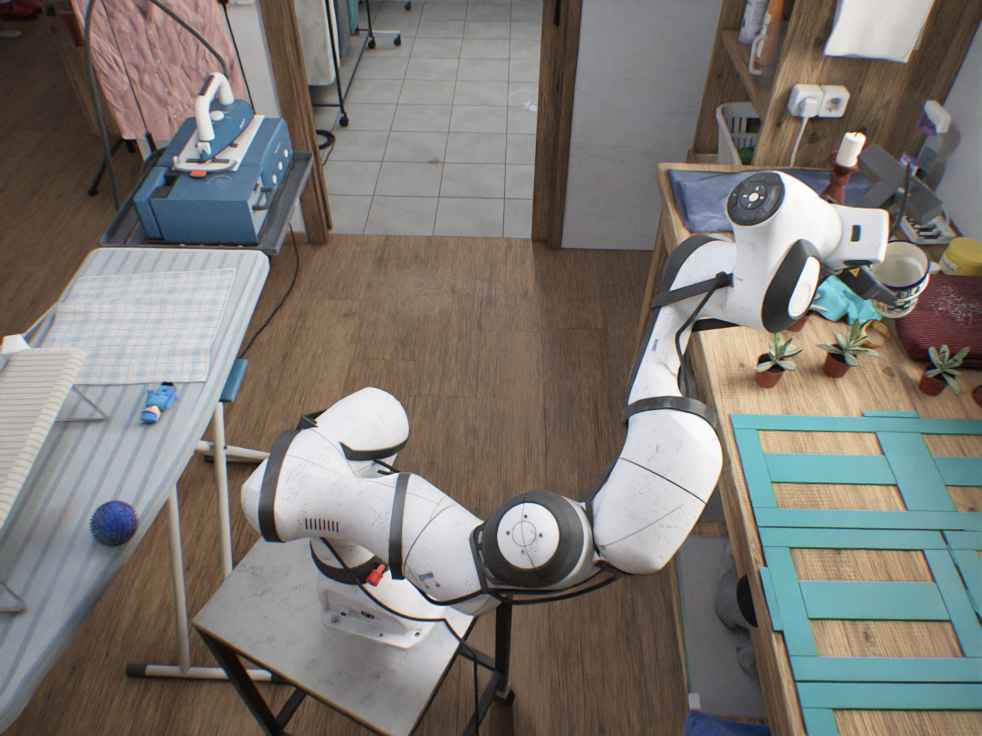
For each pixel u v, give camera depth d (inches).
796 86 70.23
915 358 55.70
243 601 47.45
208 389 52.21
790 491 47.55
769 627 41.15
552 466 91.35
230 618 46.63
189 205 62.67
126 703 70.67
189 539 83.48
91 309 57.09
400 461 91.59
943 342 54.76
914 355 55.51
